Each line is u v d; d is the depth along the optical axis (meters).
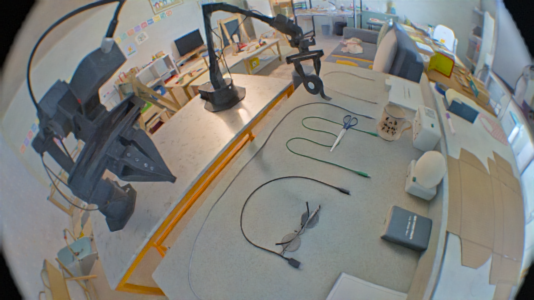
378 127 0.453
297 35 0.529
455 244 0.216
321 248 0.325
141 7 1.866
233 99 0.737
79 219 1.468
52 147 0.209
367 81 0.659
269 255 0.339
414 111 0.495
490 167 0.257
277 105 1.903
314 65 0.604
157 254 1.093
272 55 2.687
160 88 2.884
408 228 0.267
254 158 0.512
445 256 0.214
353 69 0.746
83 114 0.098
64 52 0.987
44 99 0.064
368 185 0.384
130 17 1.813
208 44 0.549
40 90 0.800
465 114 0.392
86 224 1.407
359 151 0.450
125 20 1.764
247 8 4.073
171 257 0.365
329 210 0.373
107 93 2.121
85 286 0.829
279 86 0.744
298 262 0.312
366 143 0.461
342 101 0.597
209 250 0.367
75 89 0.070
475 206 0.233
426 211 0.298
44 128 0.072
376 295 0.224
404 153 0.409
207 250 0.367
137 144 0.158
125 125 0.157
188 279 0.322
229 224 0.401
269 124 0.592
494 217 0.172
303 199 0.404
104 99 2.147
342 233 0.333
